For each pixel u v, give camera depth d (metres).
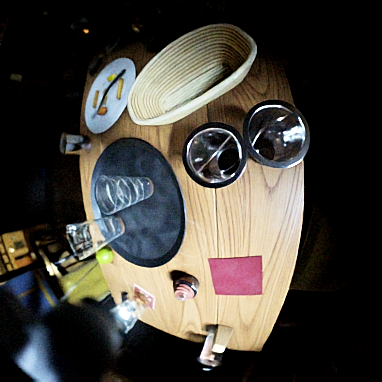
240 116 0.246
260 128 0.234
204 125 0.176
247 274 0.268
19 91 1.026
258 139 0.237
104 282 0.875
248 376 0.190
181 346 1.487
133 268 0.412
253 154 0.156
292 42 0.324
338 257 0.278
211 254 0.298
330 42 0.239
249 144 0.156
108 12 0.918
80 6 0.601
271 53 0.197
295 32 0.301
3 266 2.775
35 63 0.909
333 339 0.248
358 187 0.308
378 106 0.191
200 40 0.191
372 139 0.277
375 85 0.163
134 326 1.908
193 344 1.369
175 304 0.364
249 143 0.156
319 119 0.356
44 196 2.914
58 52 1.198
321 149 0.367
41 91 1.374
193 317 0.345
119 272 0.452
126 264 0.424
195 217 0.304
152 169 0.327
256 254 0.260
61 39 0.737
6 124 1.522
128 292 0.455
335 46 0.234
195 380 1.718
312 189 0.395
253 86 0.227
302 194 0.216
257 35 0.197
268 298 0.253
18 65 0.654
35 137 2.758
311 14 0.196
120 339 1.965
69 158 1.910
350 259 0.257
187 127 0.289
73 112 1.801
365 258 0.230
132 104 0.249
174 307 0.368
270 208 0.243
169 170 0.299
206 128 0.175
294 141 0.170
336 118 0.324
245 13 0.189
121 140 0.337
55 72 1.309
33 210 2.507
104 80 0.379
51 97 1.566
